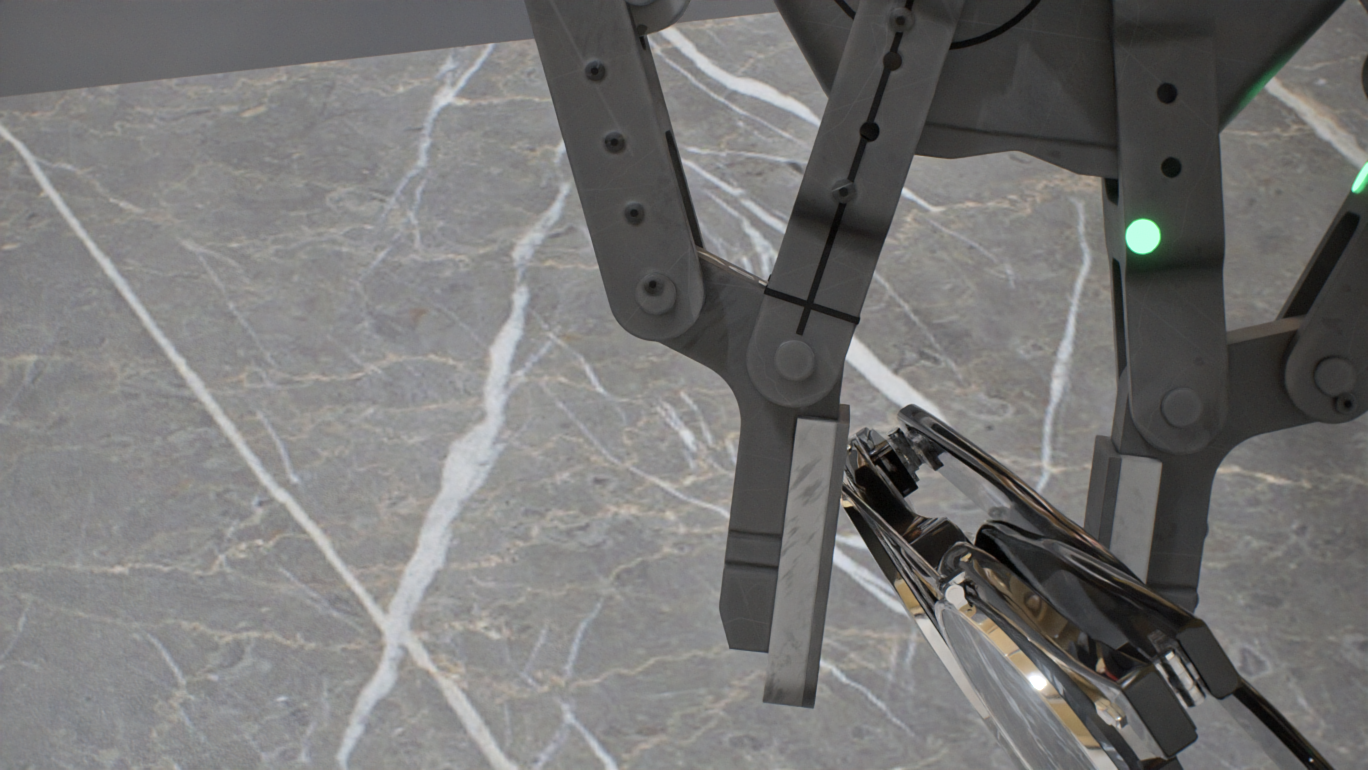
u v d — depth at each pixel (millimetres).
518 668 619
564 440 659
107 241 701
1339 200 706
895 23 386
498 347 677
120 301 688
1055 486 649
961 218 703
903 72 388
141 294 689
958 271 692
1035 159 716
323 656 621
